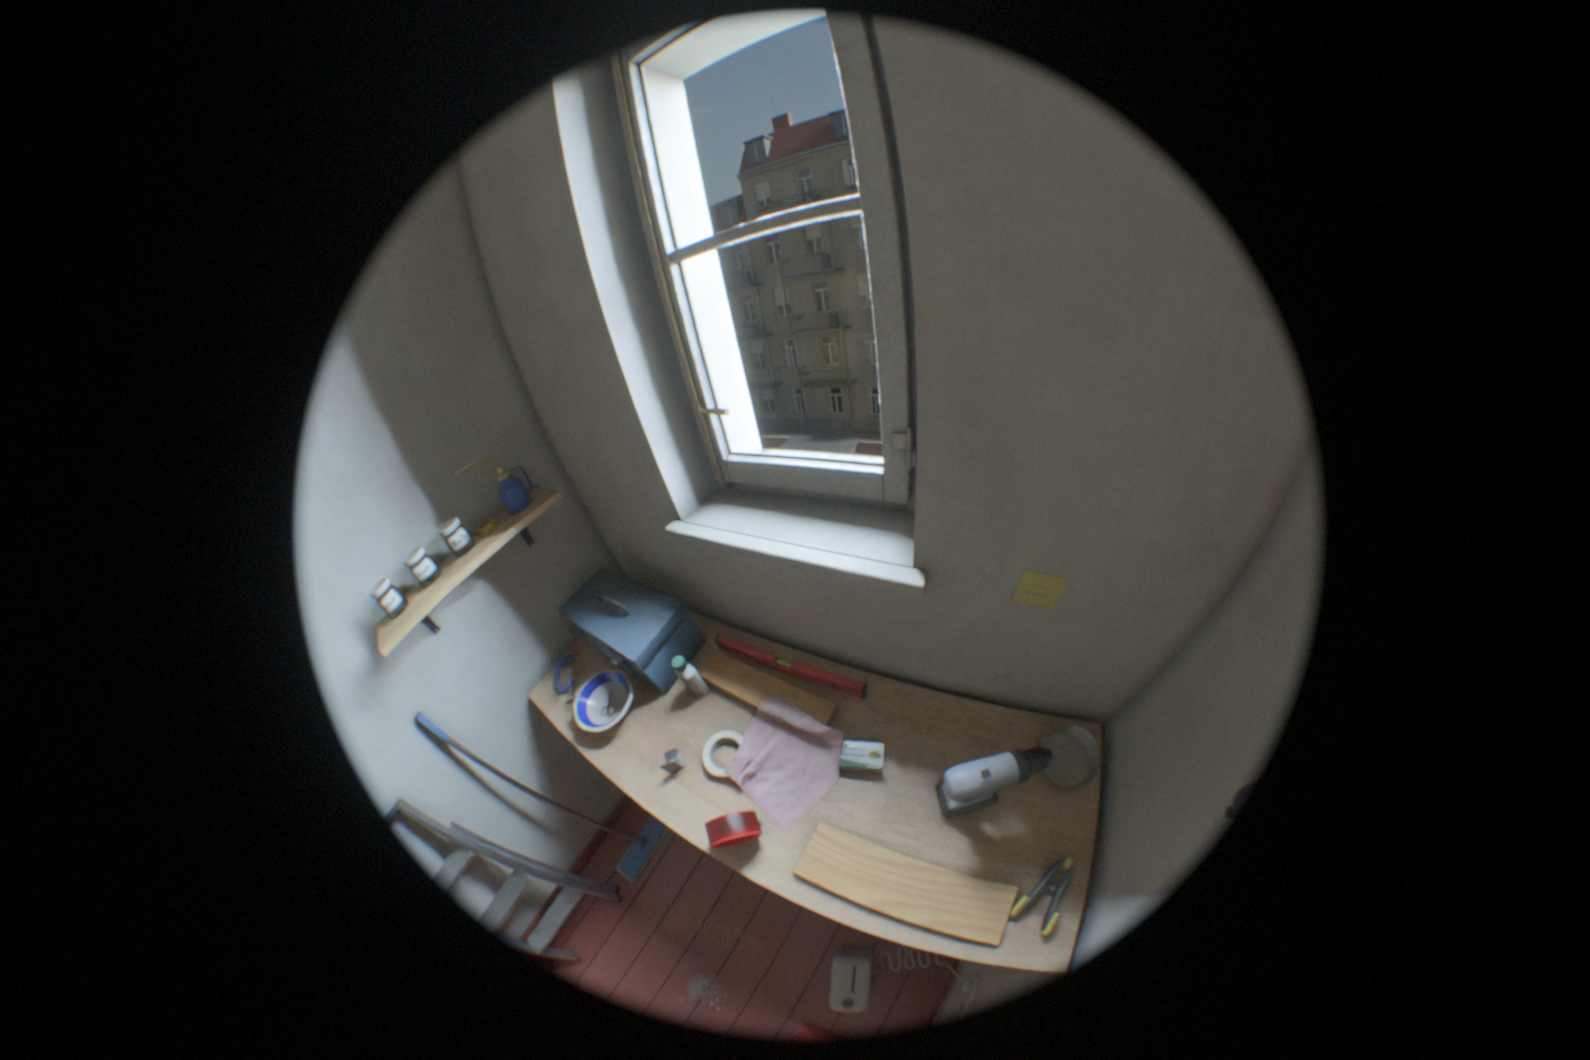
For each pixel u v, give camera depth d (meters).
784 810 0.608
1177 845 0.221
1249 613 0.260
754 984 0.648
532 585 0.919
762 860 0.524
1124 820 0.377
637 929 0.809
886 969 0.666
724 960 0.731
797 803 0.617
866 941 0.773
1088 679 0.560
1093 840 0.410
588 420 0.748
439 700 0.621
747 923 0.867
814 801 0.617
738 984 0.646
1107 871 0.336
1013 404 0.361
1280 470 0.203
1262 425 0.200
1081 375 0.303
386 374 0.437
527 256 0.499
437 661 0.630
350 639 0.402
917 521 0.528
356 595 0.428
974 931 0.339
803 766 0.684
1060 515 0.411
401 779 0.454
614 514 0.982
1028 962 0.264
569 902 0.721
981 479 0.438
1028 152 0.187
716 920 0.875
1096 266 0.228
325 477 0.341
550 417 0.827
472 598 0.738
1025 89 0.141
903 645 0.746
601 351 0.588
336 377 0.319
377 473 0.467
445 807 0.558
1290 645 0.170
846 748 0.674
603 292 0.509
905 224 0.391
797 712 0.757
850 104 0.272
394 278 0.369
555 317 0.580
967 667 0.699
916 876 0.451
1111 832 0.395
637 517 0.921
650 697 0.867
